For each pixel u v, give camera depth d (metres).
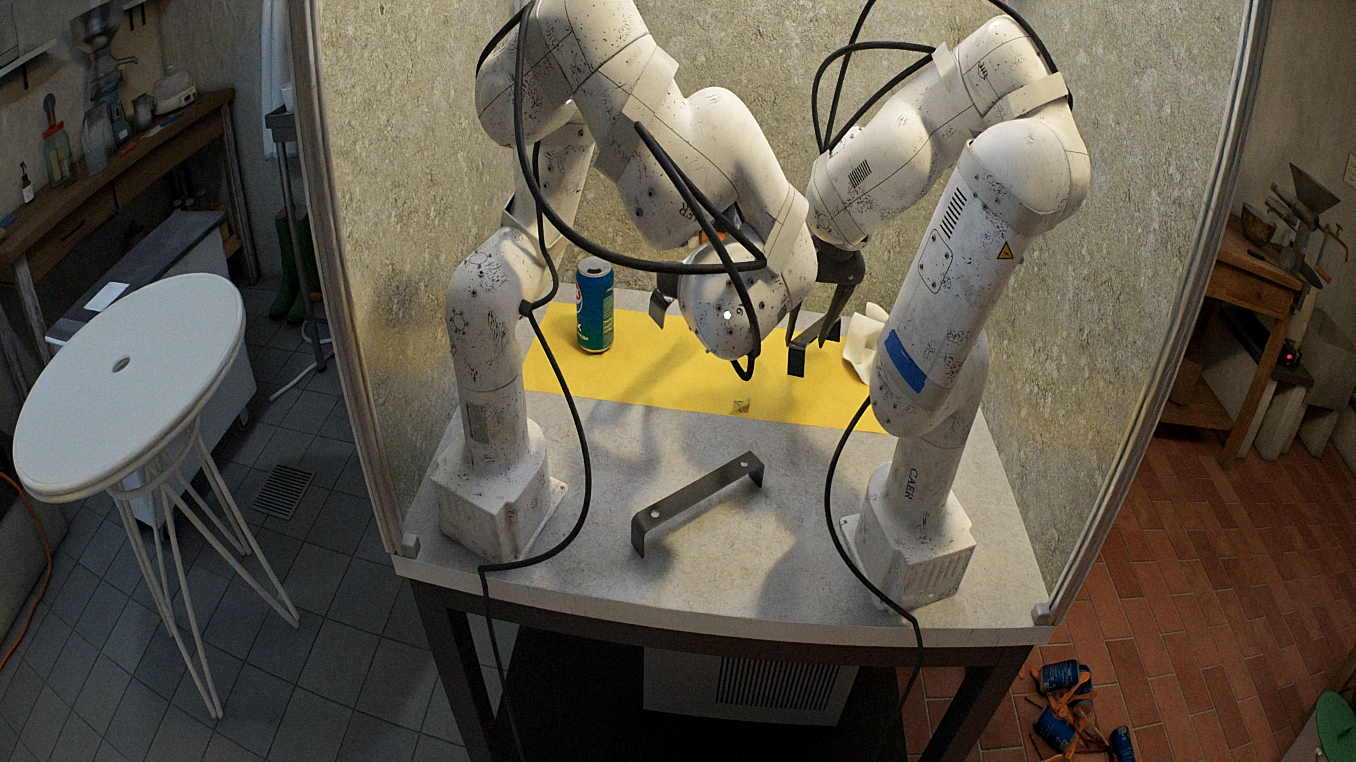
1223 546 1.811
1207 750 1.216
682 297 0.549
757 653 0.727
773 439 0.905
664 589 0.702
